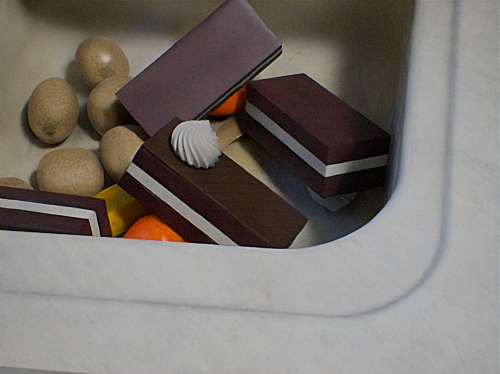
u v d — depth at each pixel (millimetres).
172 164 774
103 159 866
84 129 932
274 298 623
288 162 840
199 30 856
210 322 608
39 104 890
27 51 965
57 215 758
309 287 625
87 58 920
